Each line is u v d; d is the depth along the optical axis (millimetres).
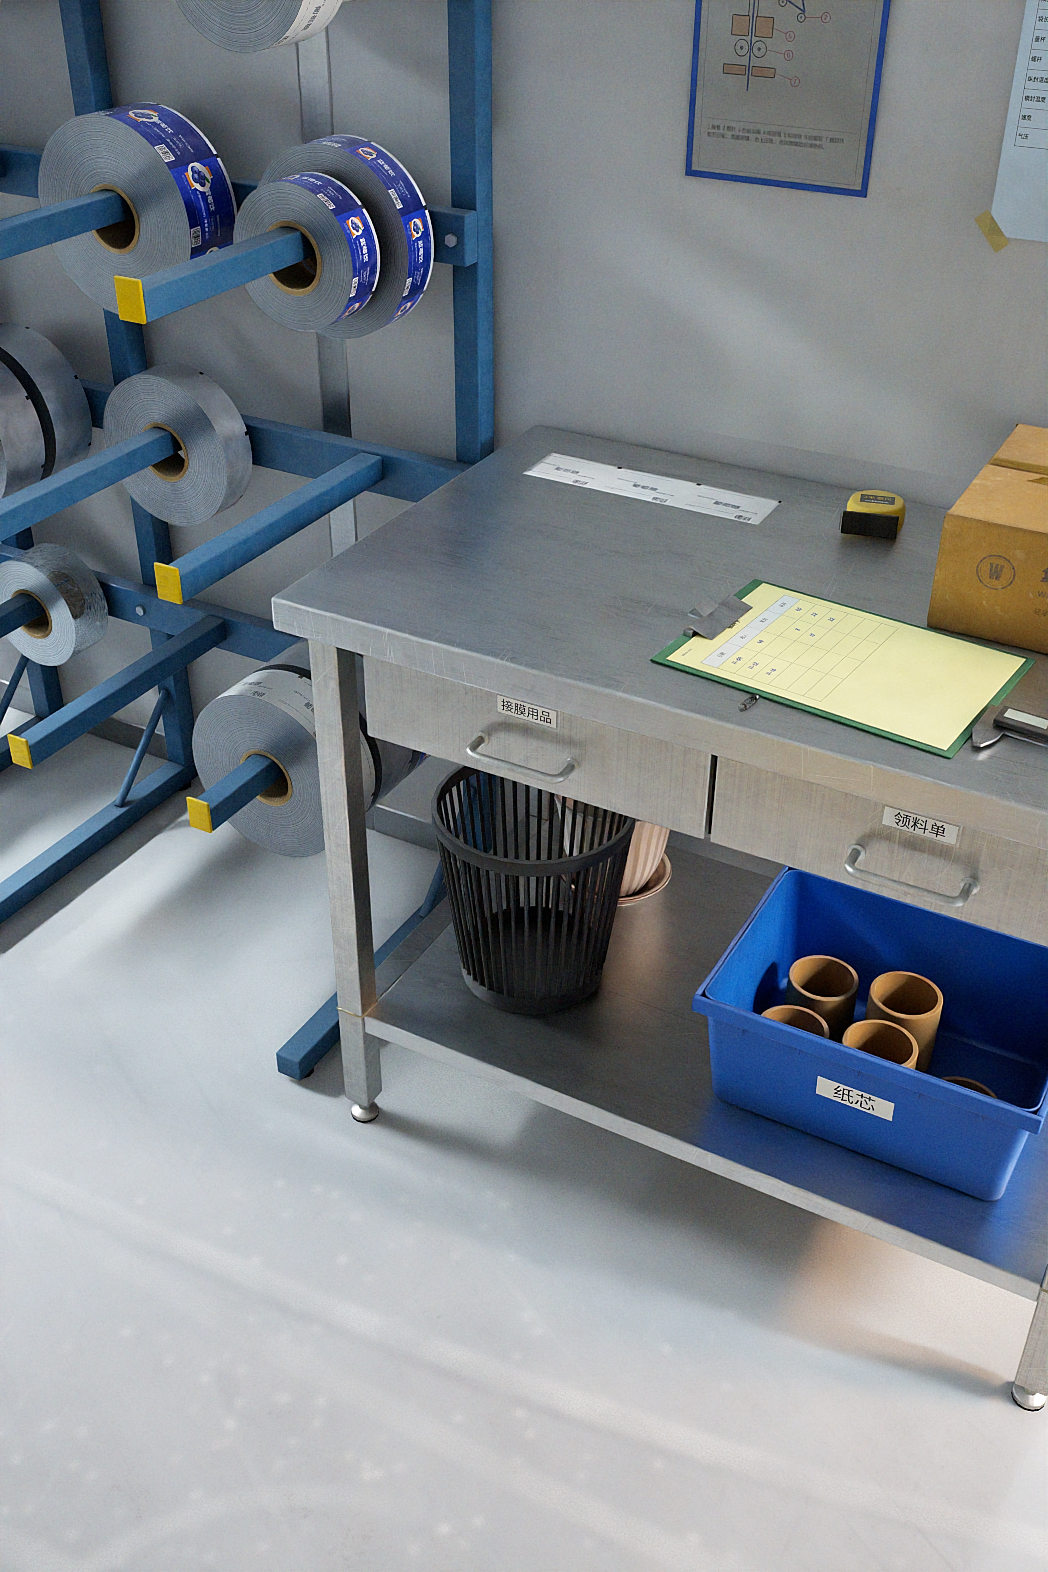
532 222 1982
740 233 1856
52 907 2511
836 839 1503
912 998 1936
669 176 1864
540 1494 1668
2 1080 2184
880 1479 1684
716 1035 1813
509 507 1881
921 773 1393
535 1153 2074
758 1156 1807
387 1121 2122
